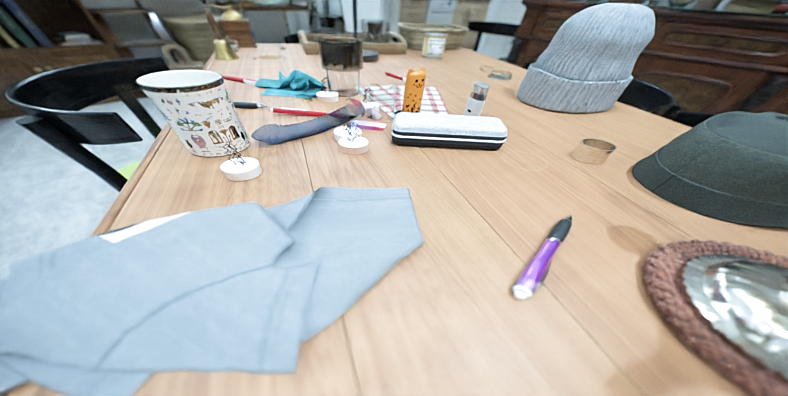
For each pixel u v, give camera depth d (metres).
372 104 0.488
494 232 0.263
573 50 0.469
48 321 0.156
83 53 1.891
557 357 0.175
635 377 0.168
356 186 0.312
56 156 1.527
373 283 0.202
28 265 0.182
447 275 0.221
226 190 0.295
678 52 1.269
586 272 0.230
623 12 0.427
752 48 1.136
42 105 0.526
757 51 1.133
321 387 0.156
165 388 0.152
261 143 0.382
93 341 0.156
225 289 0.182
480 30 2.028
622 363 0.174
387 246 0.224
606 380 0.166
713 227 0.284
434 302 0.201
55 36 1.945
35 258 0.187
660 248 0.241
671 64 1.307
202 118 0.302
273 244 0.211
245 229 0.222
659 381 0.167
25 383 0.151
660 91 0.692
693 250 0.240
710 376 0.170
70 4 1.901
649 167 0.338
